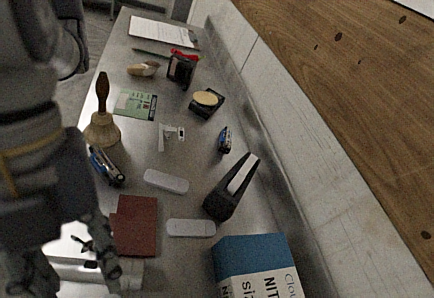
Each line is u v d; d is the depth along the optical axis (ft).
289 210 1.442
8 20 0.267
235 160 1.830
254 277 1.013
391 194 0.876
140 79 2.080
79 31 1.053
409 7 0.848
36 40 0.325
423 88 0.793
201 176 1.584
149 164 1.478
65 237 0.980
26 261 0.544
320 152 1.325
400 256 0.838
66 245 0.959
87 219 0.510
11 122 0.339
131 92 1.895
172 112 1.933
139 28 2.821
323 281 1.115
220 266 1.094
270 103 1.862
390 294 0.847
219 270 1.098
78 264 0.852
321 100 1.299
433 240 0.712
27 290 0.498
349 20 1.136
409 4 0.836
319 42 1.339
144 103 1.864
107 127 1.377
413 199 0.794
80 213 0.487
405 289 0.799
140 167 1.434
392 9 0.917
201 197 1.464
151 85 2.082
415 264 0.782
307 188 1.392
